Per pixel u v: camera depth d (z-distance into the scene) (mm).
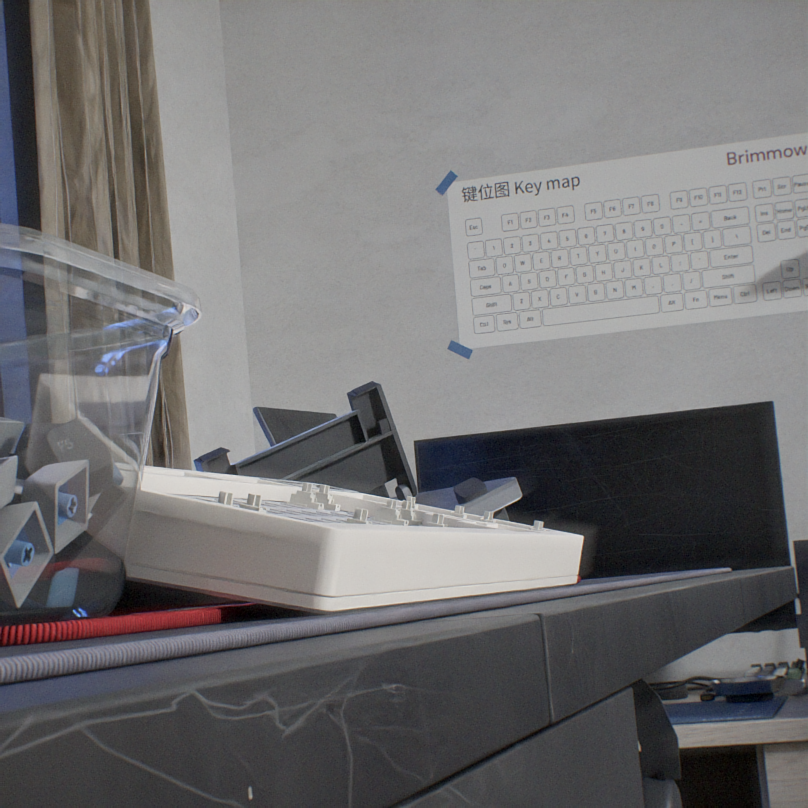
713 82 2887
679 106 2900
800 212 2835
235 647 327
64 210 2271
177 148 2869
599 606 499
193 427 2804
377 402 1383
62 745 177
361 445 1366
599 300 2915
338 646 290
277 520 499
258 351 3076
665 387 2877
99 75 2346
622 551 2723
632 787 573
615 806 538
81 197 2266
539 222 2952
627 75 2927
